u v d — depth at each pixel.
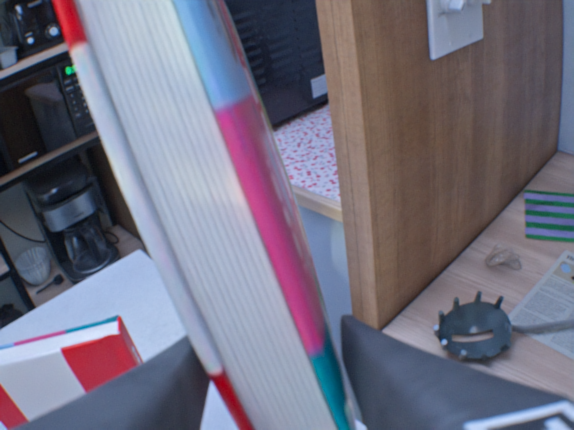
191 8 0.089
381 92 0.447
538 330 0.521
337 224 0.861
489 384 0.070
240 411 0.113
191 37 0.090
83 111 1.333
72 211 1.432
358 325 0.124
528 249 0.657
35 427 0.060
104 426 0.063
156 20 0.092
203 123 0.098
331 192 0.859
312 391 0.115
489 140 0.640
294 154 1.006
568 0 0.724
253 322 0.110
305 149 1.019
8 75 1.168
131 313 0.731
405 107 0.481
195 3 0.089
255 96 0.185
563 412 0.055
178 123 0.097
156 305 0.739
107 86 0.095
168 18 0.092
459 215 0.638
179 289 0.103
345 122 0.458
